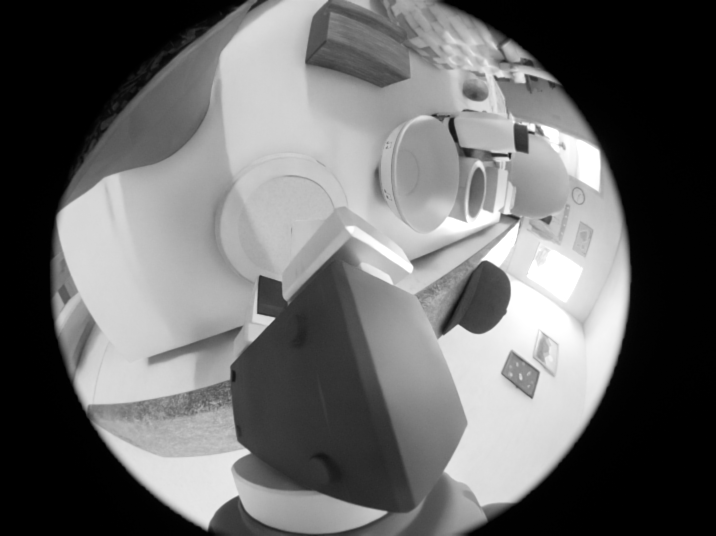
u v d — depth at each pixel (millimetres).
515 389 725
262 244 107
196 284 101
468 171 147
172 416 64
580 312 838
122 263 58
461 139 113
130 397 57
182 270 91
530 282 1778
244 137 78
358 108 101
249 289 128
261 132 82
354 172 130
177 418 67
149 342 86
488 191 218
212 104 53
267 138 86
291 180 98
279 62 54
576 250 877
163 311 90
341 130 106
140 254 67
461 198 167
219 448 115
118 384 58
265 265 115
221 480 140
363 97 97
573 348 638
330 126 101
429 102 124
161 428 57
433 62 79
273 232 108
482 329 255
